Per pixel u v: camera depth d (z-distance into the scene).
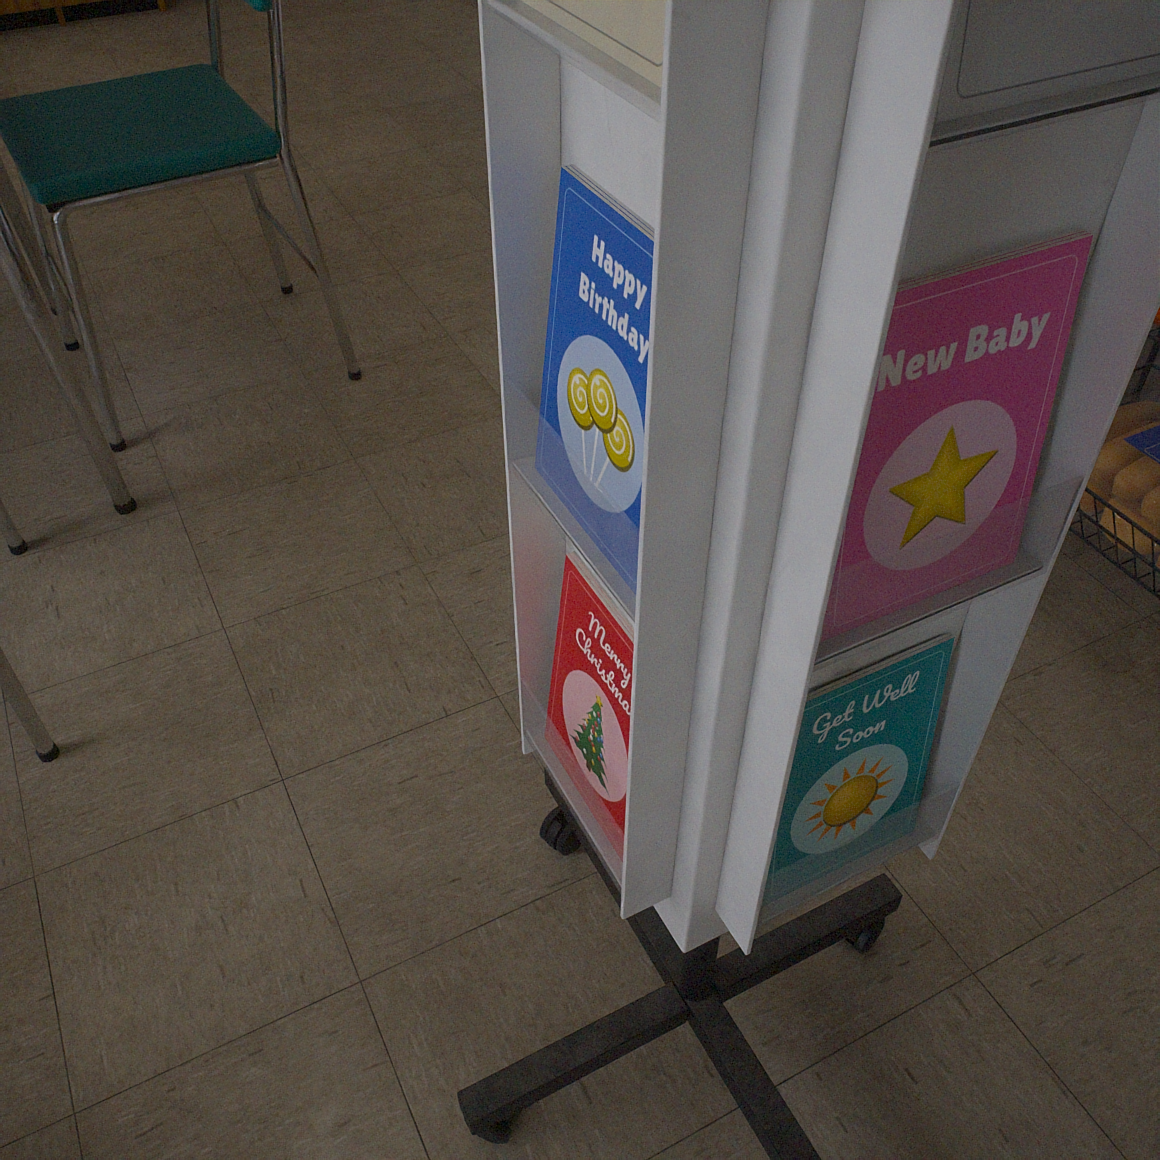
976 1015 1.153
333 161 2.781
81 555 1.690
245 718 1.452
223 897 1.258
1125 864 1.285
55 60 3.346
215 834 1.320
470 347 2.127
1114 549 1.690
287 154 1.741
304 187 2.668
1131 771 1.383
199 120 1.740
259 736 1.429
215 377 2.053
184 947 1.213
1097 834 1.315
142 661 1.527
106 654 1.537
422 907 1.248
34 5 3.499
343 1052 1.128
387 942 1.217
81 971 1.193
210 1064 1.119
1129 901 1.250
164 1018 1.155
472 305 2.246
